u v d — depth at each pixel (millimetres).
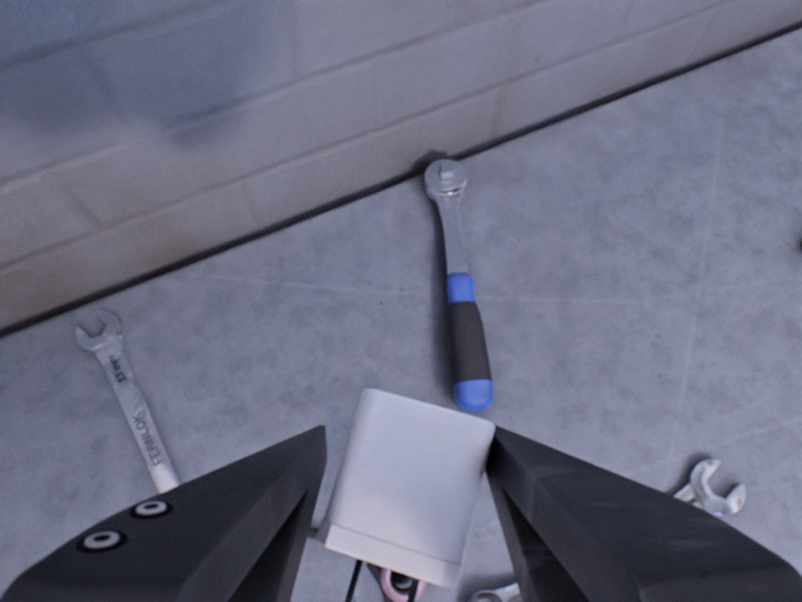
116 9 274
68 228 378
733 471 390
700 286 446
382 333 427
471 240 459
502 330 429
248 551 89
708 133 506
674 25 486
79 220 376
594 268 451
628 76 521
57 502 376
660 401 408
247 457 114
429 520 120
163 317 429
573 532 85
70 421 397
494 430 132
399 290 441
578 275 448
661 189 482
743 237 464
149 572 70
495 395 409
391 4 341
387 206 471
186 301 435
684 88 527
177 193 395
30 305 426
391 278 445
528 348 423
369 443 126
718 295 443
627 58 496
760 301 441
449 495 121
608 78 510
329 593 357
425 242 458
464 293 417
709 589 66
